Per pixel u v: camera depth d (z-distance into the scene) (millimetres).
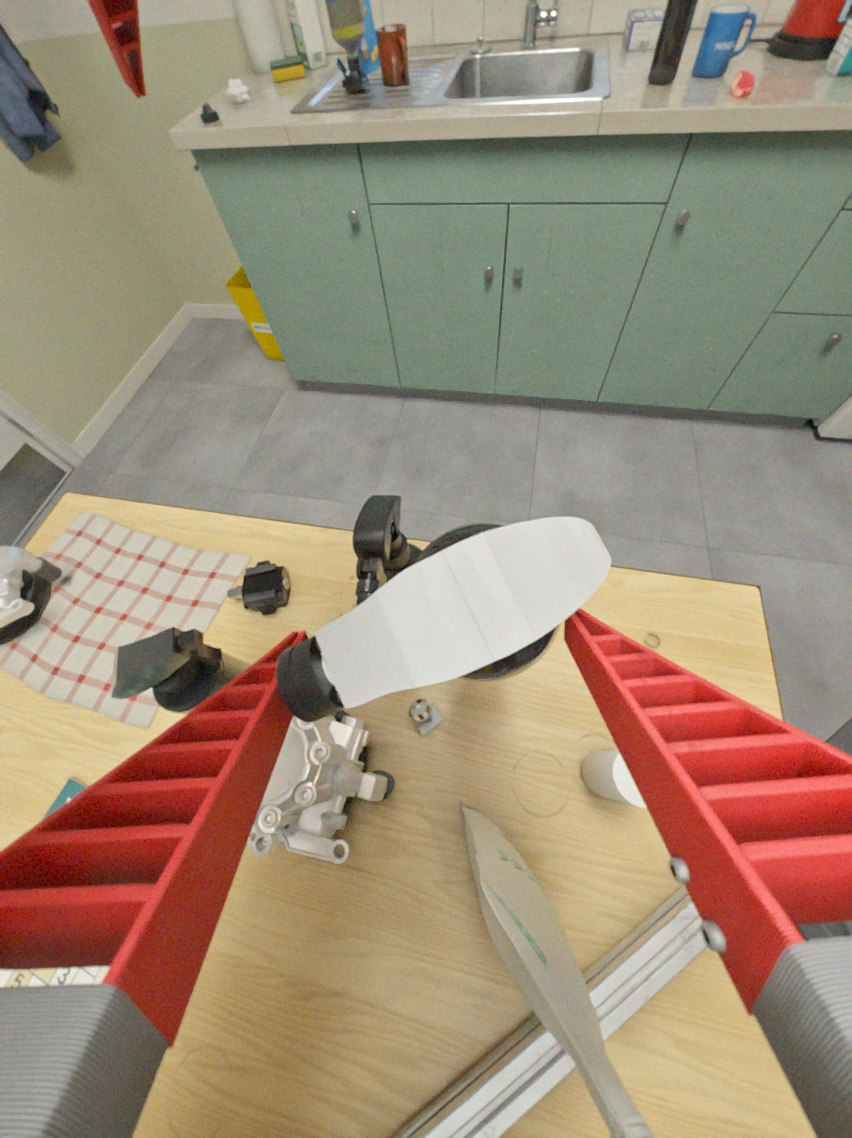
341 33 951
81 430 1755
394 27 1013
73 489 1699
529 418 1675
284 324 1523
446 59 1144
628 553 1348
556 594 89
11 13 1320
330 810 378
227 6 1220
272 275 1363
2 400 1456
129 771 74
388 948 377
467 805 427
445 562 88
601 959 358
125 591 586
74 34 1338
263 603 534
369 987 365
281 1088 339
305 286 1374
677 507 1416
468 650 85
